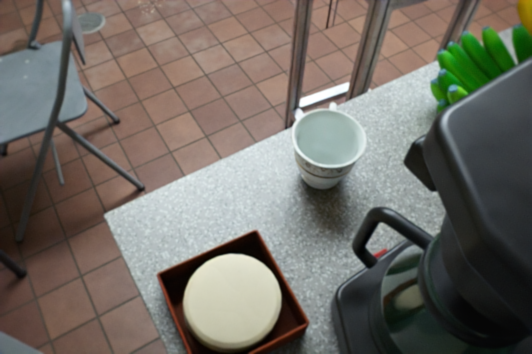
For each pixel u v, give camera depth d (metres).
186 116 1.802
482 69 0.621
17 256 1.446
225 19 2.153
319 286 0.492
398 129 0.620
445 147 0.205
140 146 1.712
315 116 0.534
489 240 0.178
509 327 0.255
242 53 2.020
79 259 1.449
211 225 0.529
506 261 0.174
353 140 0.536
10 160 1.659
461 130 0.207
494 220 0.180
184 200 0.547
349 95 1.206
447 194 0.205
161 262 0.502
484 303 0.251
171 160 1.680
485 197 0.187
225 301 0.429
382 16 0.965
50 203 1.562
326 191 0.560
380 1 0.930
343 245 0.520
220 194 0.553
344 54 2.038
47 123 1.160
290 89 1.590
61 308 1.357
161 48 2.025
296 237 0.524
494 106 0.216
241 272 0.447
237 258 0.459
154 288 0.485
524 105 0.218
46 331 1.316
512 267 0.172
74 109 1.217
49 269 1.426
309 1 1.263
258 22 2.147
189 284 0.444
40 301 1.366
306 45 1.407
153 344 1.309
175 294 0.478
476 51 0.613
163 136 1.742
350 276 0.499
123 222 0.528
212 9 2.195
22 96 1.240
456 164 0.198
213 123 1.786
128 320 1.345
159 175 1.641
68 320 1.338
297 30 1.348
